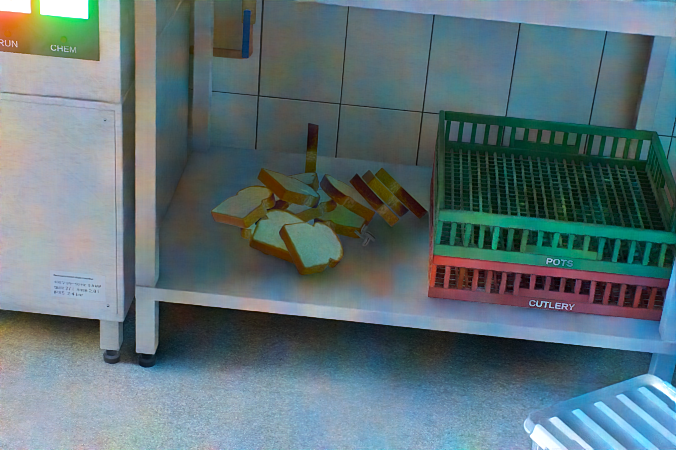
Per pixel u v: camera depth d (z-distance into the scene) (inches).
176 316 108.58
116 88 88.92
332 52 116.48
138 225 95.30
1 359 101.24
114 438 93.59
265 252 101.99
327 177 107.27
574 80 115.90
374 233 107.93
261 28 115.98
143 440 93.63
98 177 92.47
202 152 119.40
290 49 116.67
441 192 98.34
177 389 99.45
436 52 115.66
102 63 88.09
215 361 103.15
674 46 113.58
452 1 83.92
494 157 112.83
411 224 109.84
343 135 120.44
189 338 105.79
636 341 96.47
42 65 88.53
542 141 119.08
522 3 83.60
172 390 99.28
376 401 99.97
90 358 102.25
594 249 96.51
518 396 101.96
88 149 91.42
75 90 89.25
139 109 90.65
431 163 121.11
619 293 98.13
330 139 120.75
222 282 99.14
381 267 102.98
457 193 106.04
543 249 96.50
